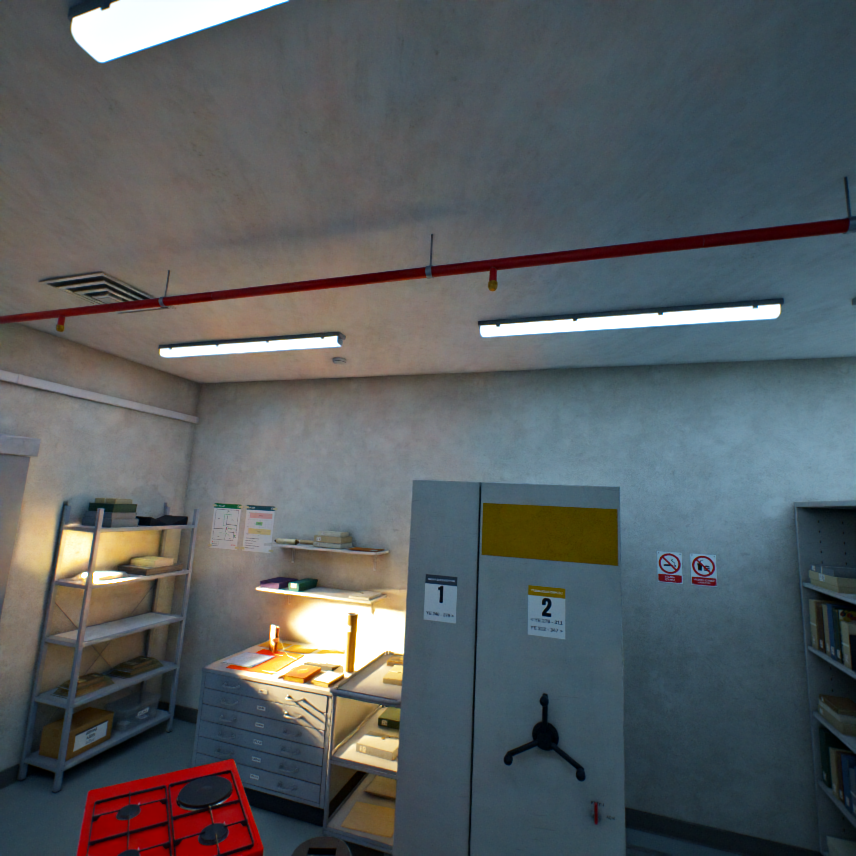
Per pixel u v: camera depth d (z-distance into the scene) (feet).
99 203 5.792
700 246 5.051
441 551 7.495
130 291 8.309
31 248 6.983
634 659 10.172
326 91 4.039
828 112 4.008
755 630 9.600
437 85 3.929
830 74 3.666
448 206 5.523
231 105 4.232
